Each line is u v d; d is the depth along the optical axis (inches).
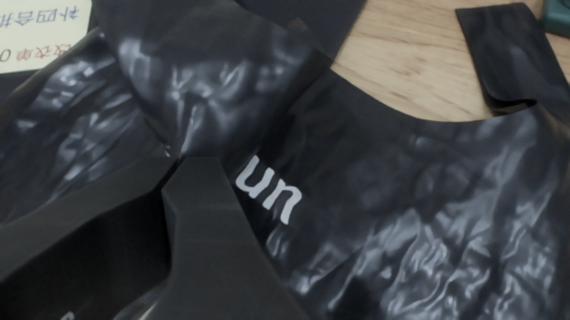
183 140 4.01
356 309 5.82
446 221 5.94
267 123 4.38
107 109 6.56
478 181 5.99
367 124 7.14
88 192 3.22
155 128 4.30
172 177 3.51
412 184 6.36
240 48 4.14
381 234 6.08
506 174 5.88
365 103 7.35
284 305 1.99
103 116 6.51
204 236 2.60
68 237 2.64
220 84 4.04
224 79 4.05
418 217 6.07
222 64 4.09
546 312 5.57
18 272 2.30
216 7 4.54
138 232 3.25
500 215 5.79
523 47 8.26
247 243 2.52
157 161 3.87
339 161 6.73
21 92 7.10
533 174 5.80
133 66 4.22
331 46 8.49
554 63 8.04
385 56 8.50
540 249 5.70
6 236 2.60
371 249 6.03
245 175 6.30
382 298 5.79
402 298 5.74
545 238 5.73
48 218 2.83
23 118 6.86
